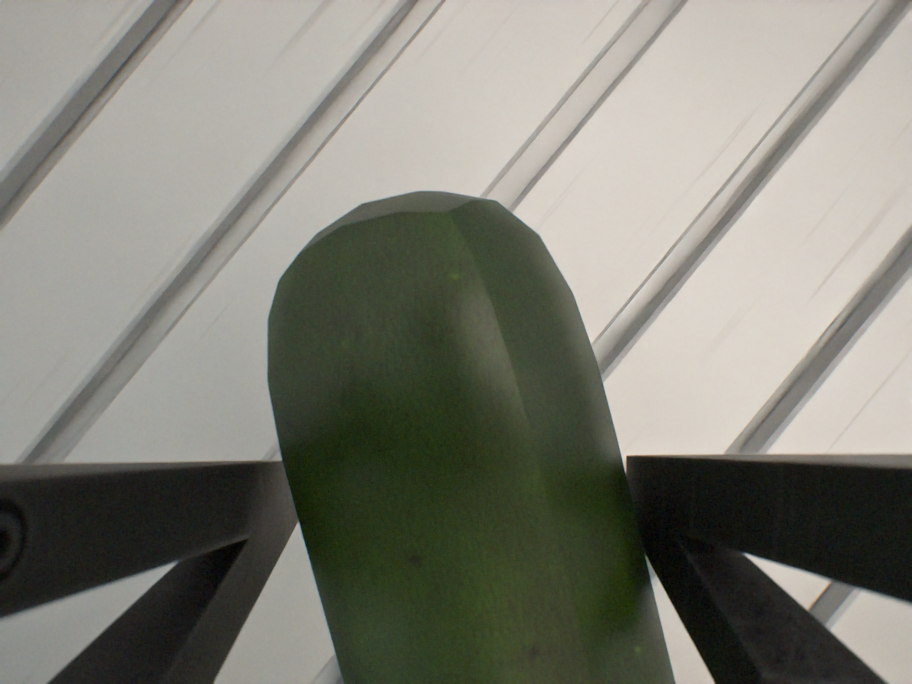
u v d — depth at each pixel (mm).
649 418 211
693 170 208
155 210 198
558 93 204
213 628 75
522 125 204
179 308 212
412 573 74
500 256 78
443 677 74
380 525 75
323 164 201
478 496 73
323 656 208
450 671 74
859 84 211
